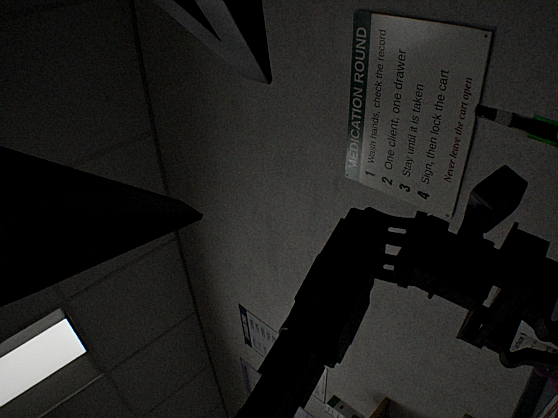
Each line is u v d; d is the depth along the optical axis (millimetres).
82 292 1677
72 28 1224
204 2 77
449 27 656
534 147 650
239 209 1467
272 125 1128
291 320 261
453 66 686
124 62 1433
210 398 2885
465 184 787
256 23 86
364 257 284
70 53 1258
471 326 316
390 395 1329
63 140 1368
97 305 1773
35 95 1222
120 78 1449
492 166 727
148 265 1934
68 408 1833
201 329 2461
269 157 1204
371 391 1405
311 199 1155
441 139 774
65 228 63
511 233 217
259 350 1967
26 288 59
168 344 2275
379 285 1114
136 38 1425
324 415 1804
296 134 1077
